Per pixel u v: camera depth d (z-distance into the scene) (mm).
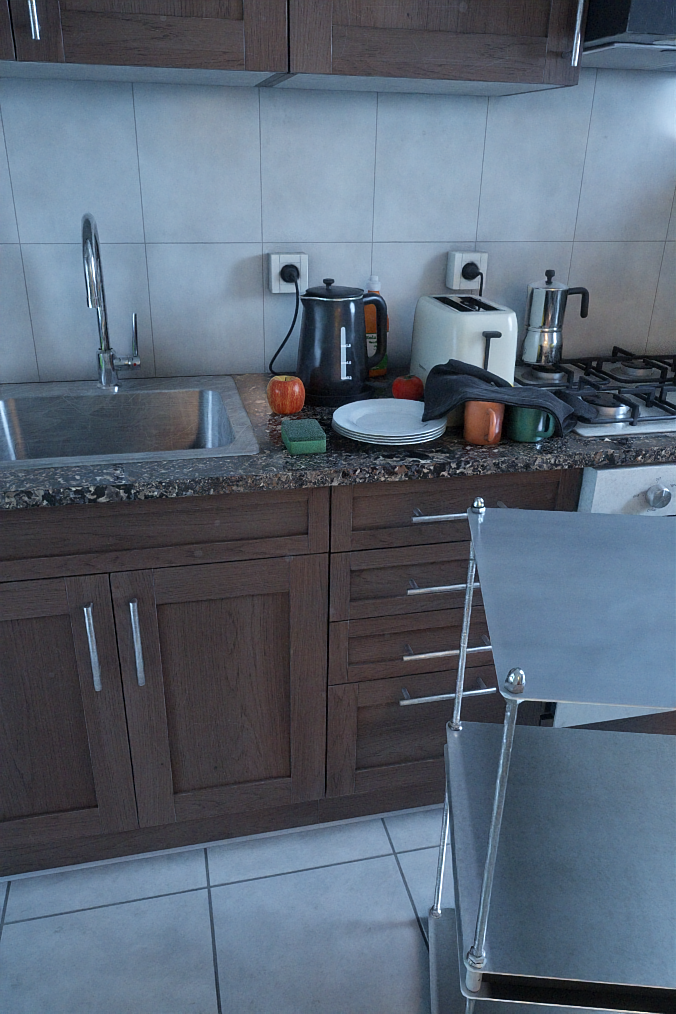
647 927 980
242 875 1611
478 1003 1351
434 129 1669
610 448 1374
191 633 1381
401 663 1508
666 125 1780
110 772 1456
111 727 1415
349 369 1555
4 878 1583
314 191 1665
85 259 1374
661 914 997
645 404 1605
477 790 1186
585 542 1063
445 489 1369
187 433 1689
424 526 1391
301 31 1247
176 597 1336
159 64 1222
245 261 1692
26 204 1552
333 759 1569
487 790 1187
